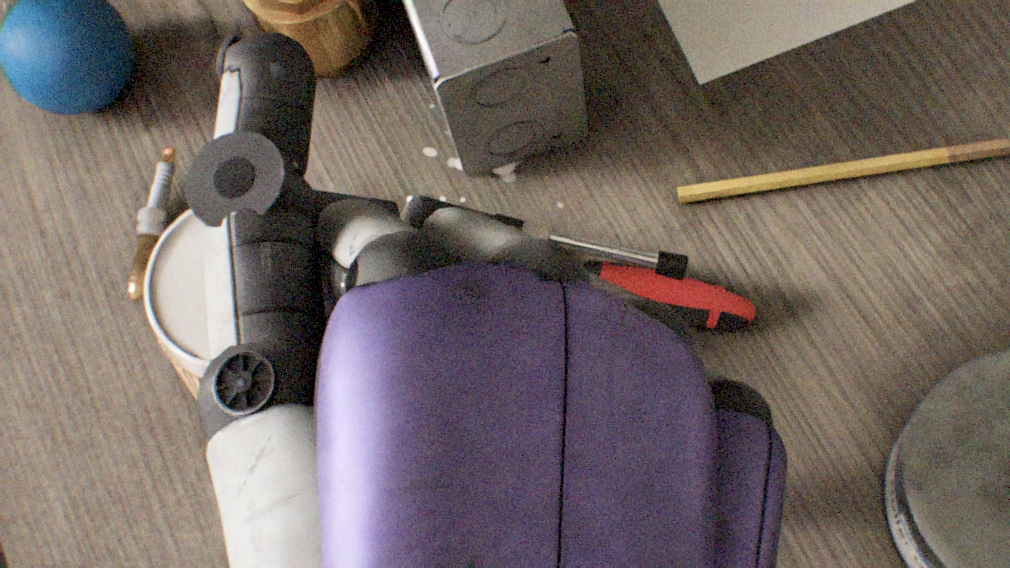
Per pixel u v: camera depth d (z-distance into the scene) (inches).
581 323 12.29
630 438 12.14
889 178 22.96
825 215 22.82
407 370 11.47
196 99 25.04
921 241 22.45
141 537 21.83
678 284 21.46
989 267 22.15
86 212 24.33
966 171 22.87
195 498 22.00
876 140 23.27
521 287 12.28
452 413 11.44
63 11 23.24
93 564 21.74
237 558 11.78
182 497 22.03
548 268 12.70
